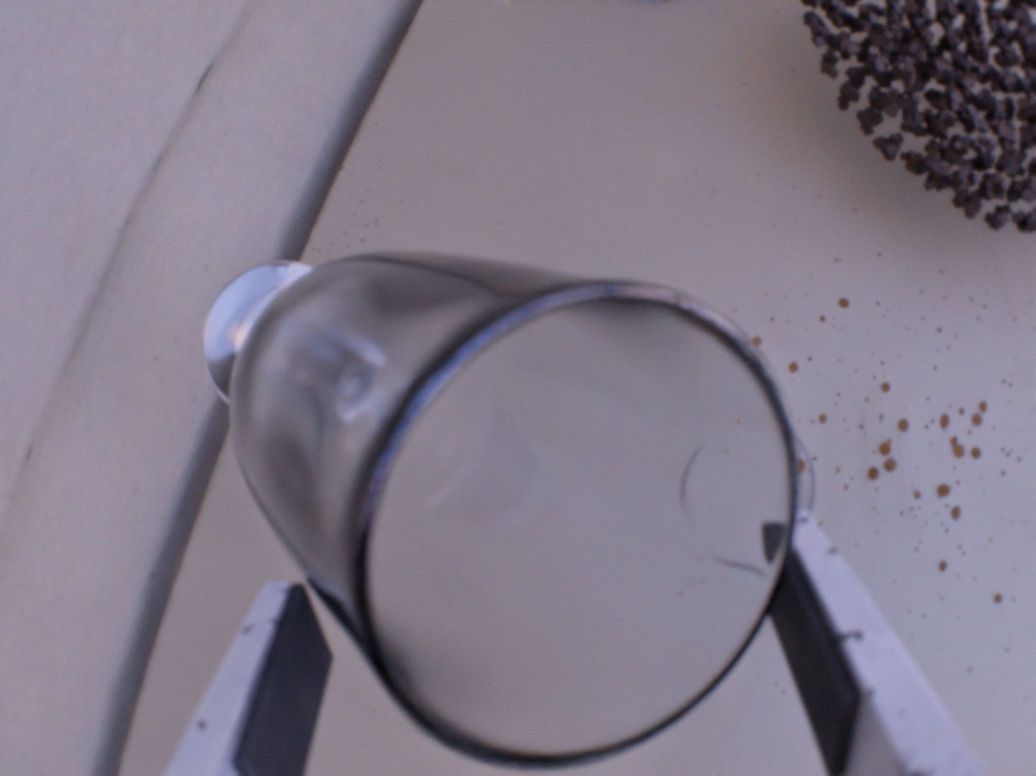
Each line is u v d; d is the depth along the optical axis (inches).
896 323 14.06
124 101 11.76
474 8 18.39
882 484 13.22
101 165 11.72
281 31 15.48
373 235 16.77
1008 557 12.30
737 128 15.98
